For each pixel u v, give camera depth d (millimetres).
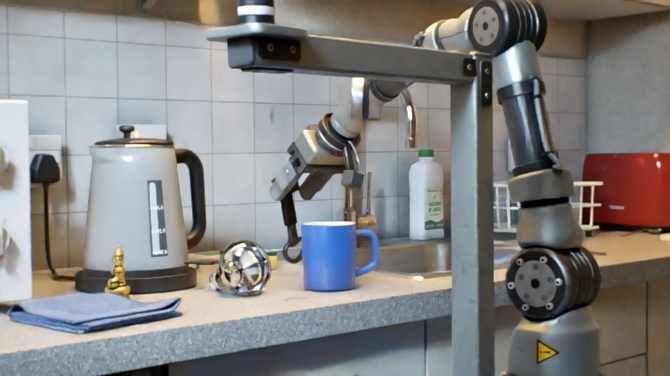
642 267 1747
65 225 1675
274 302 1291
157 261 1403
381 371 1381
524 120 1148
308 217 2030
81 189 1694
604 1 2303
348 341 1338
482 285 955
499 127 2431
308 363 1292
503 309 1556
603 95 2654
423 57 887
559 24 2603
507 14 1144
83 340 1038
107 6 1732
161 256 1407
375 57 838
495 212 2426
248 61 736
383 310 1326
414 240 2164
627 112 2599
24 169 1233
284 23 1994
